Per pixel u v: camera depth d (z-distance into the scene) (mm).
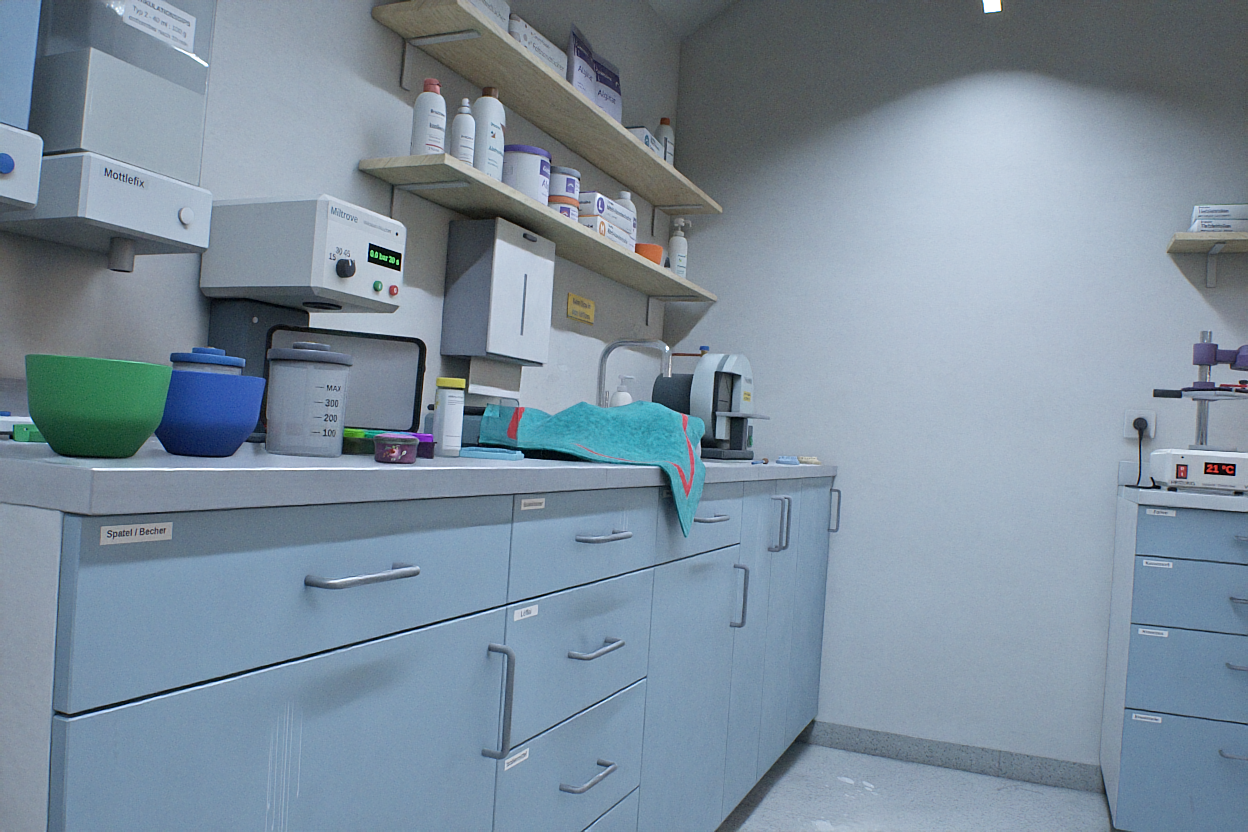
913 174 3013
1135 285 2748
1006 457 2869
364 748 939
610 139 2499
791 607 2625
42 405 731
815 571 2895
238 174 1543
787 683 2633
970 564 2895
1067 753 2762
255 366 1490
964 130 2957
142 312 1389
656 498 1638
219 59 1491
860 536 3030
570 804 1384
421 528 1011
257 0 1555
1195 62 2705
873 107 3072
